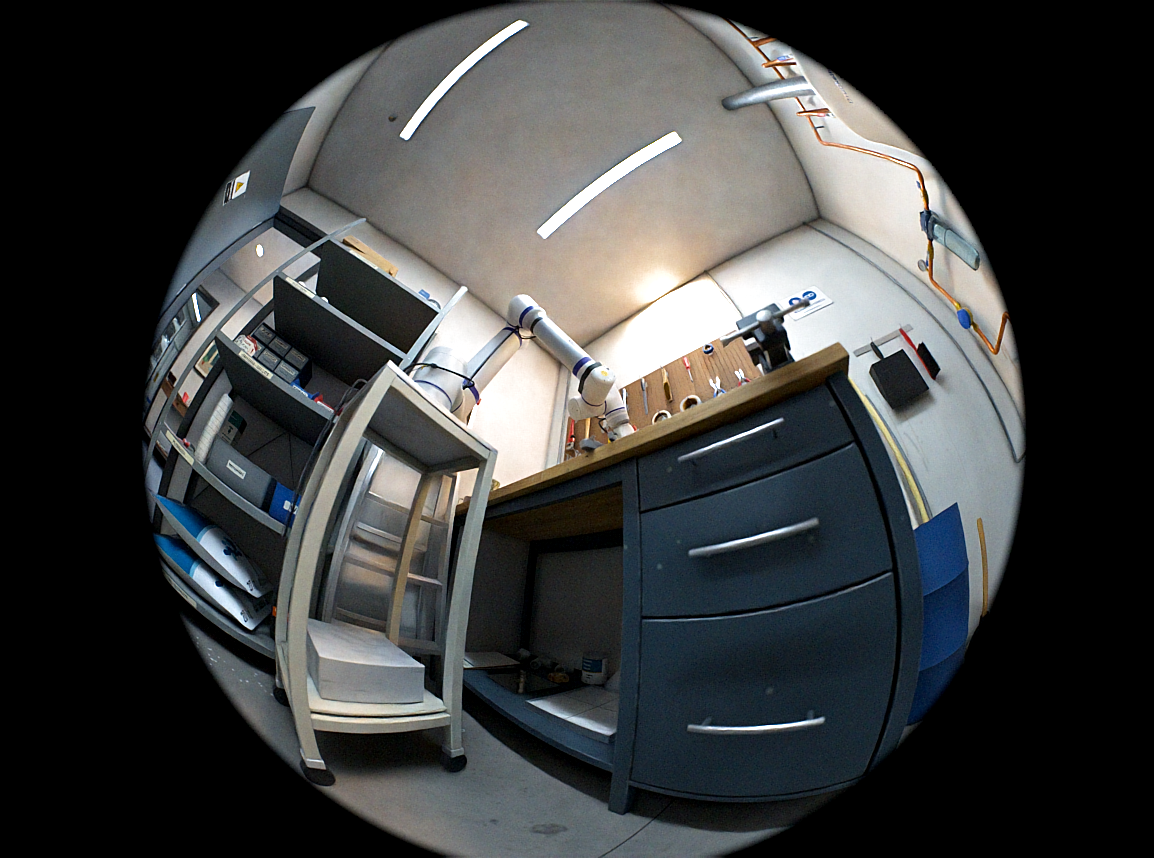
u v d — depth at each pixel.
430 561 1.056
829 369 0.322
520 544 1.501
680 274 1.700
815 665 0.164
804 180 0.768
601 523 1.082
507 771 0.253
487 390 1.733
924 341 0.389
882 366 0.539
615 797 0.156
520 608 1.309
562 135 0.882
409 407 0.497
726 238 1.380
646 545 0.463
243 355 0.312
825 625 0.189
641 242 1.525
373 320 1.053
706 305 1.483
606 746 0.294
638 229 1.444
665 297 1.848
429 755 0.224
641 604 0.412
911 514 0.300
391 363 0.441
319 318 0.636
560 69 0.423
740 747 0.144
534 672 0.811
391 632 0.492
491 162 1.011
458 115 0.639
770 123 0.495
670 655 0.320
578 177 1.147
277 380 0.437
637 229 1.444
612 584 1.088
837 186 0.537
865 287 0.668
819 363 0.329
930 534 0.183
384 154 0.716
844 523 0.238
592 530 1.194
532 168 1.082
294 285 0.479
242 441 0.453
